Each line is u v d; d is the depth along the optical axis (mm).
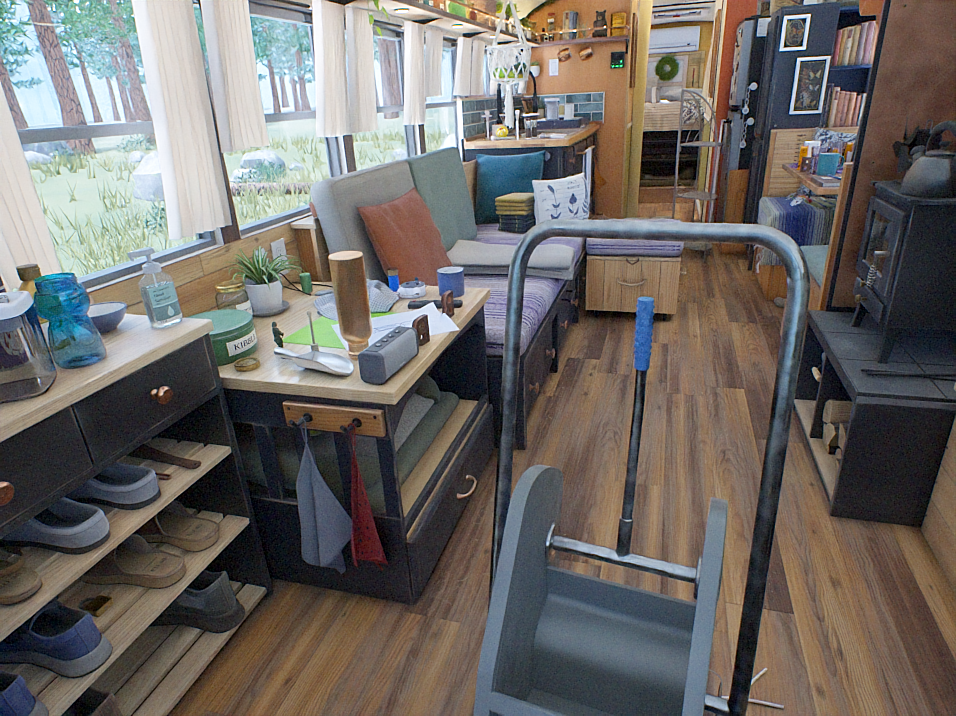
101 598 1213
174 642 1397
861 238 1985
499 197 3312
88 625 1061
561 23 4710
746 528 1710
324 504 1370
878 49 1799
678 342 2978
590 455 2092
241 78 1689
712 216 4585
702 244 4402
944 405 1531
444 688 1292
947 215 1539
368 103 2416
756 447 2087
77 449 1001
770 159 3718
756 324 3148
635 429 763
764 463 667
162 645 1390
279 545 1559
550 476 790
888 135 1852
